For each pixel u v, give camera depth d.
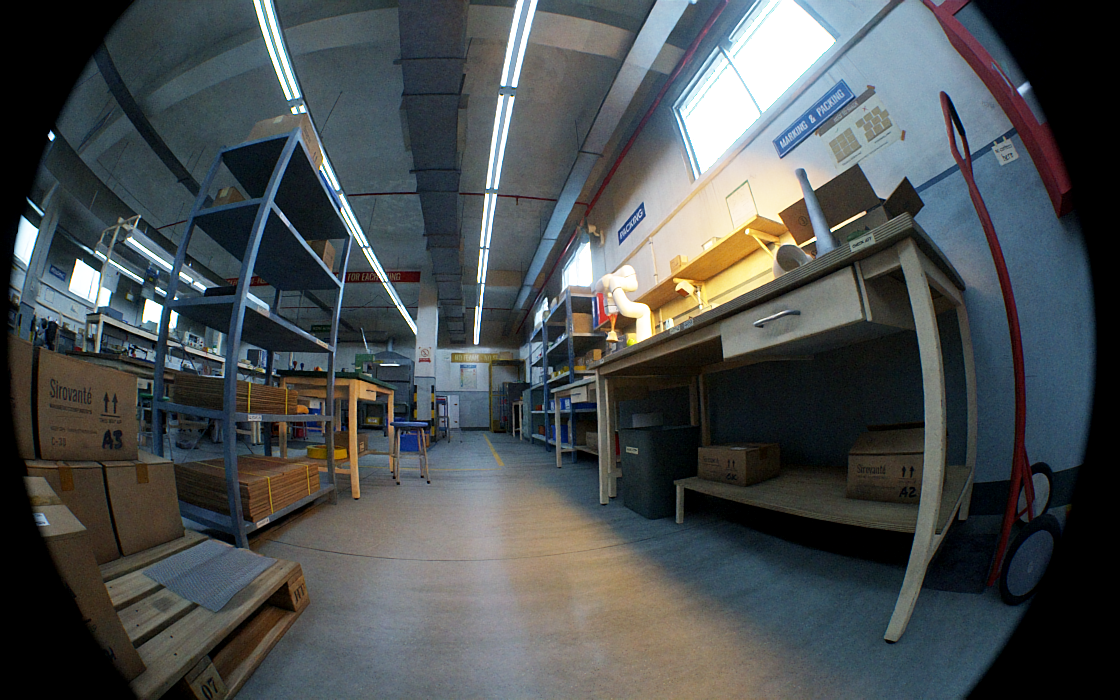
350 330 8.466
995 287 0.359
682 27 1.787
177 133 1.557
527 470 3.009
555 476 2.685
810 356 0.988
